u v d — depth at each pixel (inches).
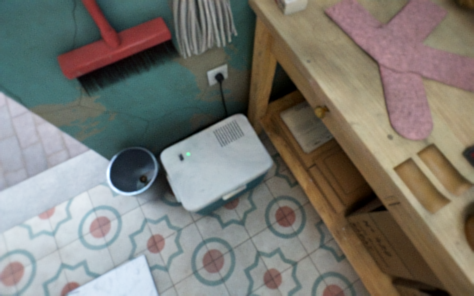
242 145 39.97
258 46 30.63
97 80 26.22
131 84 32.10
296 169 43.52
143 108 37.40
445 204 17.99
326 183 41.12
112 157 44.44
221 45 34.61
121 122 37.51
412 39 23.27
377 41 22.68
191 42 27.24
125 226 47.74
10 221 47.52
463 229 17.77
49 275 44.57
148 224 47.98
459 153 19.79
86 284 43.82
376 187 23.79
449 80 21.77
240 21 32.64
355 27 23.54
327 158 41.80
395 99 20.96
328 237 48.00
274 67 34.09
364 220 35.53
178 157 39.00
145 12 24.95
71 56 23.63
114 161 41.29
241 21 32.73
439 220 17.95
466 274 16.80
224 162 38.91
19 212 48.13
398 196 19.23
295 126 44.20
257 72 34.71
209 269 45.55
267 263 46.15
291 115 44.88
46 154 52.36
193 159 38.95
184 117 45.58
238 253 46.62
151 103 37.38
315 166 42.08
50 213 48.22
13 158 51.83
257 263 46.11
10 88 24.40
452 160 19.57
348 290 44.96
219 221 48.50
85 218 48.06
